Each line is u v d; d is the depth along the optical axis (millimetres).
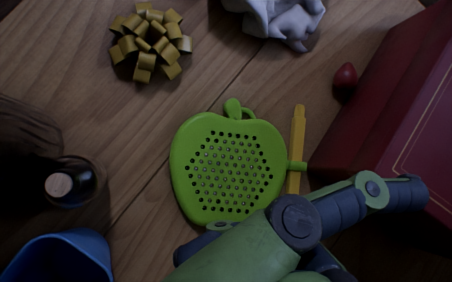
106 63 344
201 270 109
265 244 117
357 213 145
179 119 355
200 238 168
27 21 333
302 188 376
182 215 350
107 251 296
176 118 355
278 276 114
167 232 346
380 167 250
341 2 398
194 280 106
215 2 370
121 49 326
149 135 348
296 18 361
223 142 348
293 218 129
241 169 350
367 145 278
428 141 258
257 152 354
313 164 360
